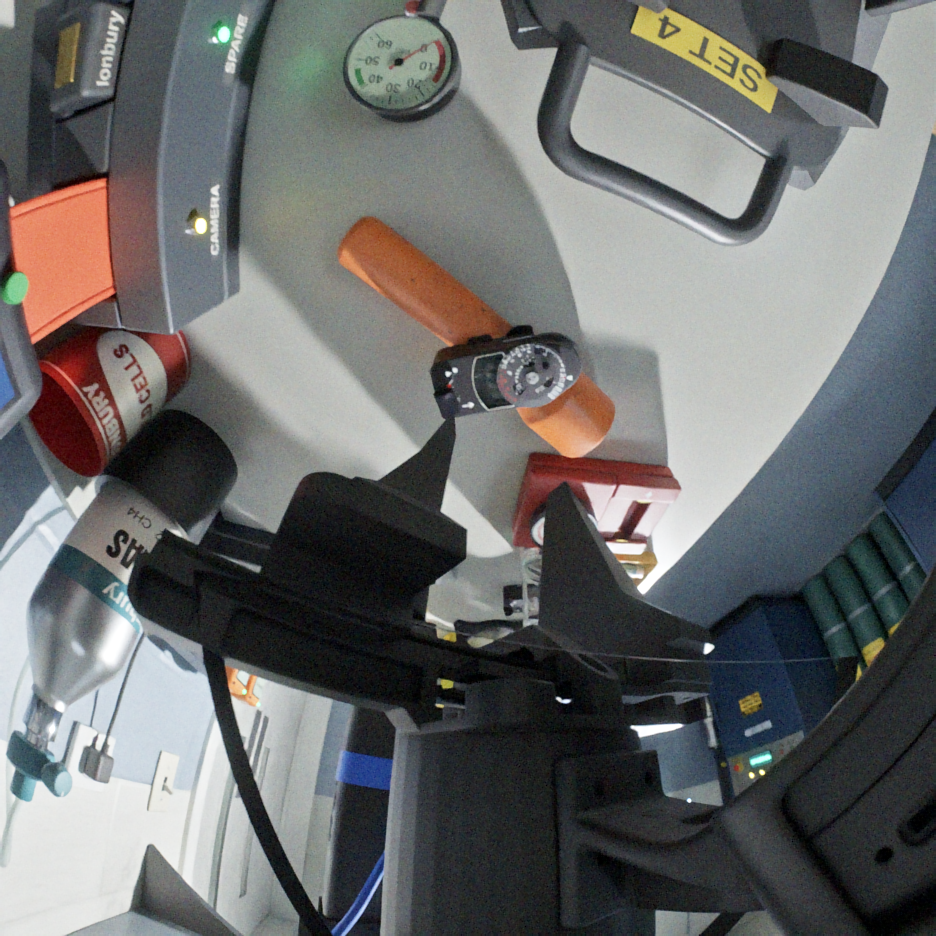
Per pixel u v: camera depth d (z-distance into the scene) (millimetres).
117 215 104
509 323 209
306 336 231
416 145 158
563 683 67
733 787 1691
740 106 103
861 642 1554
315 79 127
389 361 245
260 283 205
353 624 62
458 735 55
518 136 154
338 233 188
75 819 119
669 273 199
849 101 62
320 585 58
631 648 100
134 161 90
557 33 94
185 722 433
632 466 292
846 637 1706
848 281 180
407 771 55
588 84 132
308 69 122
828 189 142
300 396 263
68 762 149
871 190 130
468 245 195
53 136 59
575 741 52
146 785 283
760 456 292
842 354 1055
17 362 73
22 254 62
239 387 256
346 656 64
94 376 148
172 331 150
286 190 168
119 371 166
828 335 210
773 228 170
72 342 140
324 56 118
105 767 190
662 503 295
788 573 2093
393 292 183
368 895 118
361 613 59
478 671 63
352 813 180
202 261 156
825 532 1798
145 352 187
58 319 98
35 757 69
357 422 278
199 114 99
